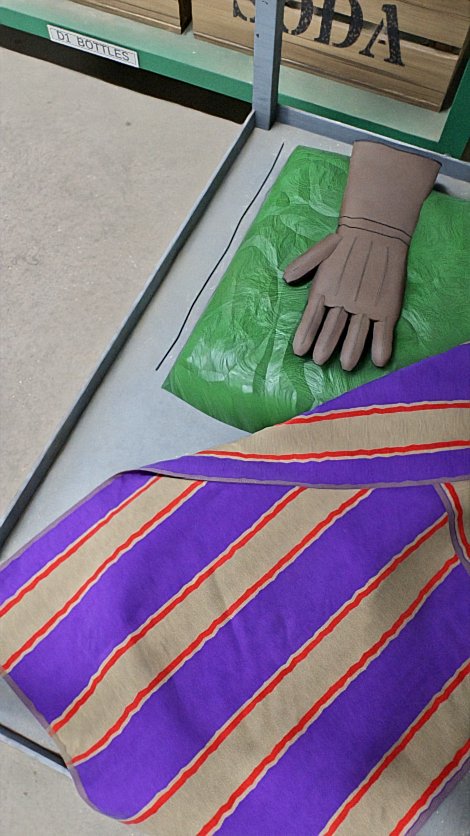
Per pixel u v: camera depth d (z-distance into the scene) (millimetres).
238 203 729
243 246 656
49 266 849
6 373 780
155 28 904
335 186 676
